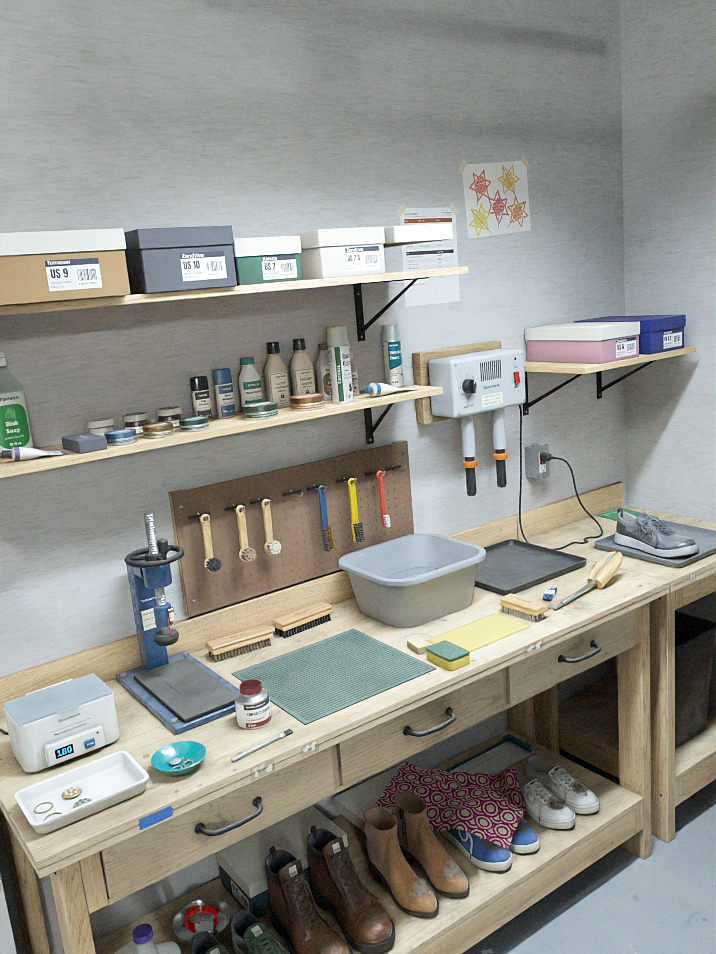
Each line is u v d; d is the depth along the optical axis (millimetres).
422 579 2196
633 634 2405
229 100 2105
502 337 2757
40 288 1561
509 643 2114
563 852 2368
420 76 2431
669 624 2521
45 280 1564
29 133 1849
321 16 2222
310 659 2116
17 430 1847
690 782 2710
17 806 1604
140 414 1997
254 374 2171
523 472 2900
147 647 2082
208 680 1998
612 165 2954
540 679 2194
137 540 2120
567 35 2745
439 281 2572
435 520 2694
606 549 2709
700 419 2936
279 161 2207
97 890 1557
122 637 2131
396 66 2379
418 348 2560
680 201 2834
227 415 2146
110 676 2103
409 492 2582
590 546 2778
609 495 3154
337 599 2481
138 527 2117
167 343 2096
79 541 2034
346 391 2218
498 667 2052
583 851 2422
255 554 2220
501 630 2188
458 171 2558
